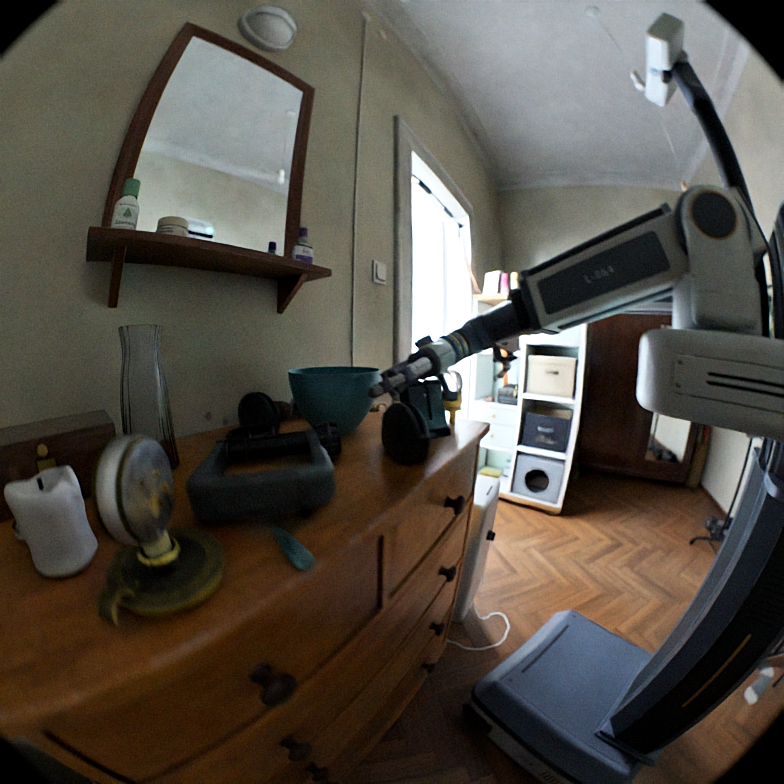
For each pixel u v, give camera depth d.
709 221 0.134
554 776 0.196
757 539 0.140
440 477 0.392
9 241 0.162
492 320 0.470
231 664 0.144
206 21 0.234
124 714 0.062
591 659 0.457
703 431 1.564
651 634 0.590
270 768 0.152
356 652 0.293
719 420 0.145
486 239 2.303
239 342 0.607
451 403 0.612
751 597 0.110
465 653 0.778
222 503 0.227
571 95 1.131
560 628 0.602
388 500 0.304
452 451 0.457
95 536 0.169
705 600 0.218
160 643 0.100
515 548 1.379
